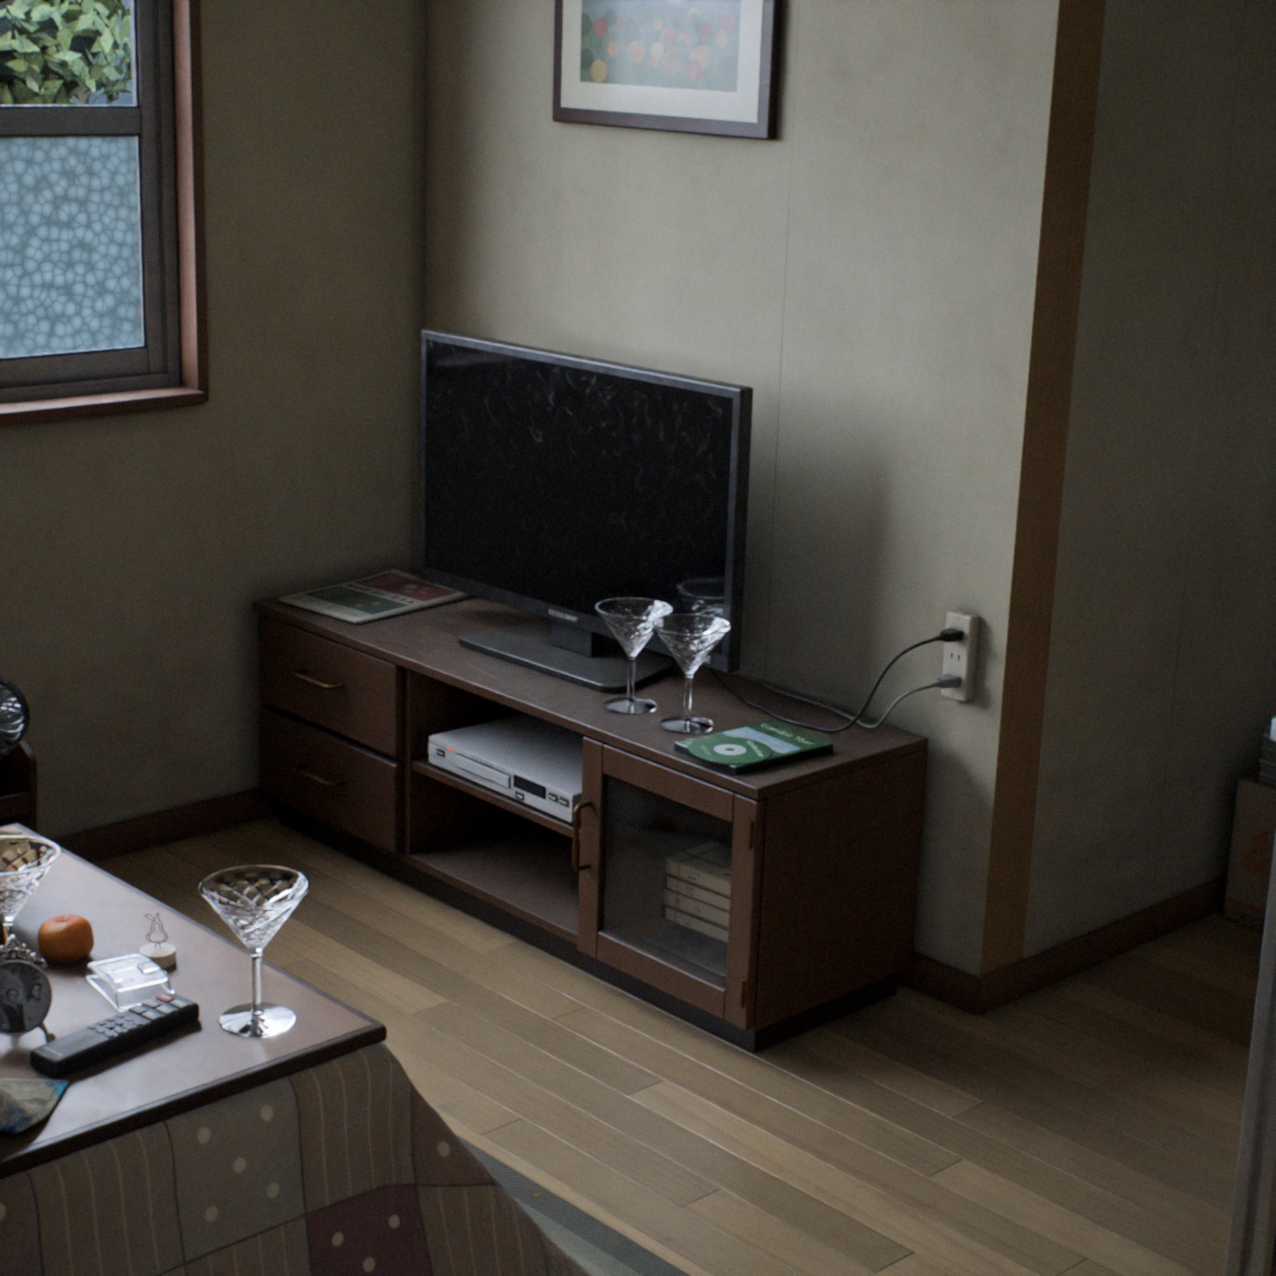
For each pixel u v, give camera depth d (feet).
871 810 10.610
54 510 11.912
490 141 12.626
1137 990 11.347
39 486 11.820
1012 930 11.061
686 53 11.306
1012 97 9.962
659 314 11.847
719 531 10.874
